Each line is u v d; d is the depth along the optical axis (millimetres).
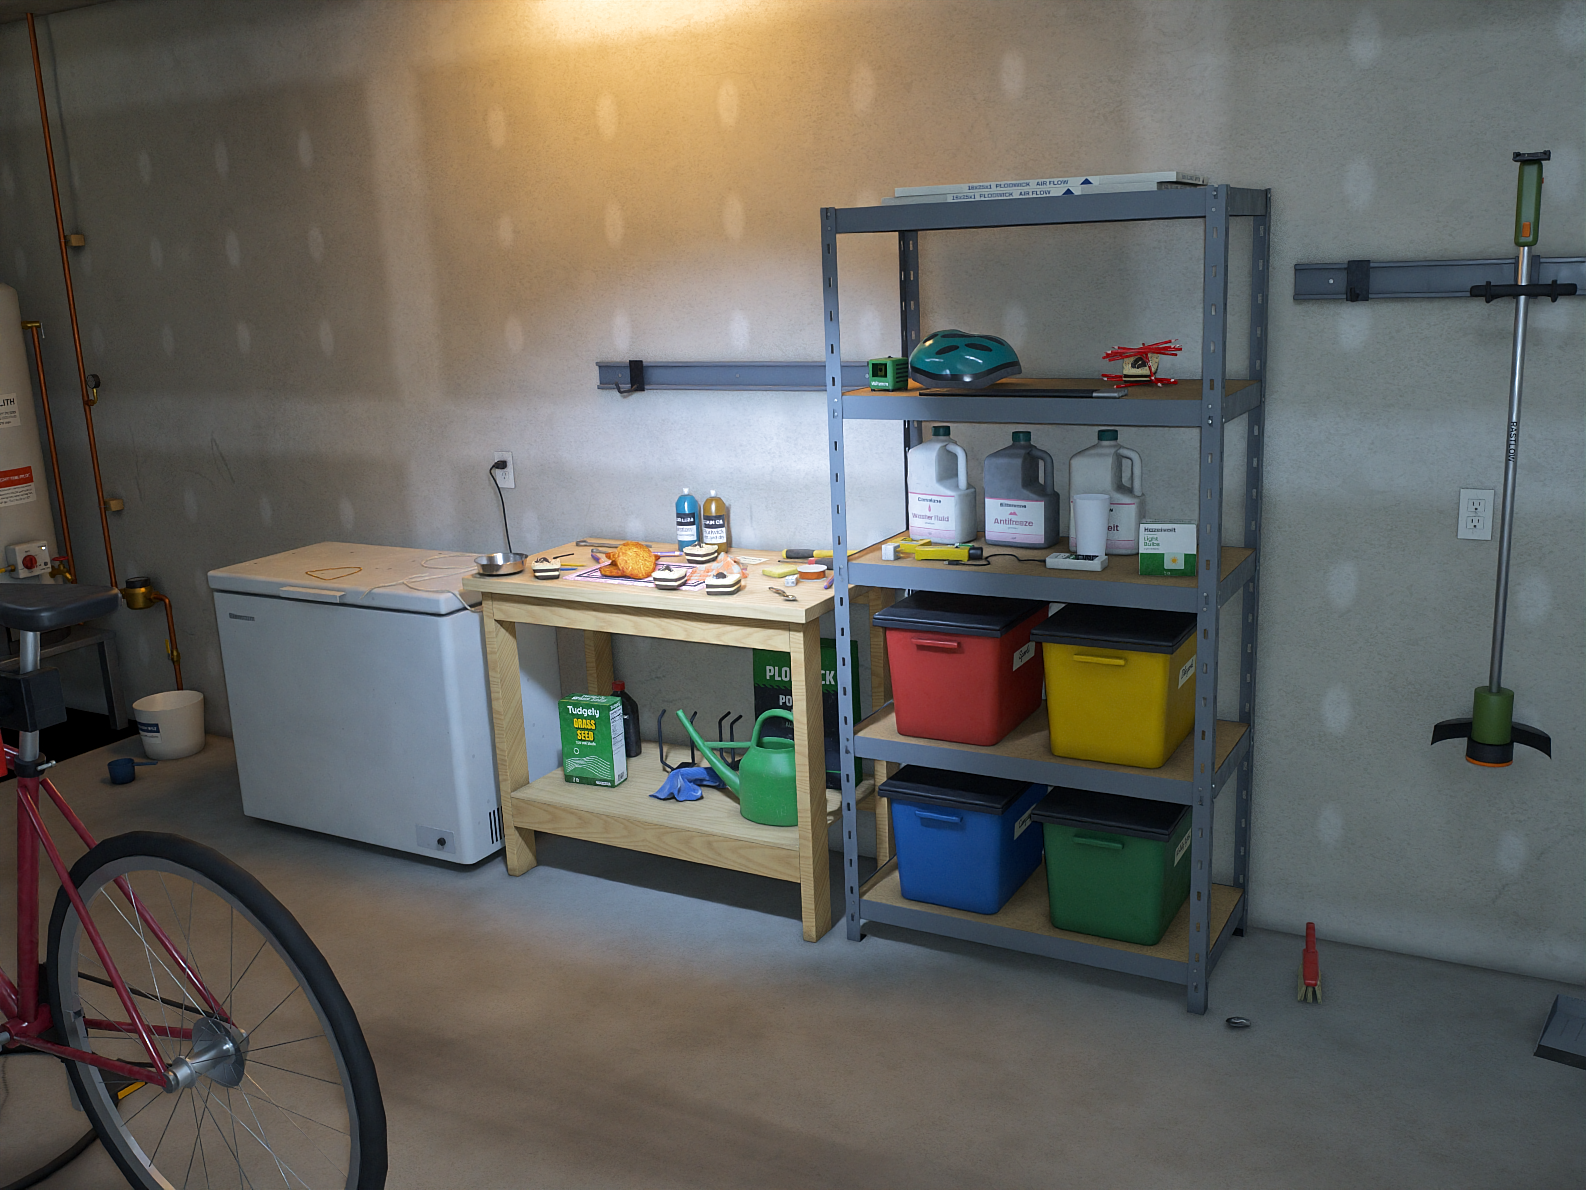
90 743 5520
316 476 4961
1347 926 3538
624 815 3898
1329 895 3543
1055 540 3530
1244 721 3518
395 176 4490
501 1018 3375
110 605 1942
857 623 4032
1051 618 3351
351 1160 1883
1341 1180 2659
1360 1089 2940
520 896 4025
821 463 3974
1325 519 3349
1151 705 3188
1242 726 3488
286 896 4086
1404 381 3198
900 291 3673
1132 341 3477
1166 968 3274
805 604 3468
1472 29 2979
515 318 4383
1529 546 3147
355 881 4169
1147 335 3456
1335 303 3233
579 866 4209
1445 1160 2700
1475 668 3259
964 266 3644
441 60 4303
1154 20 3286
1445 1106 2867
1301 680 3460
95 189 5197
